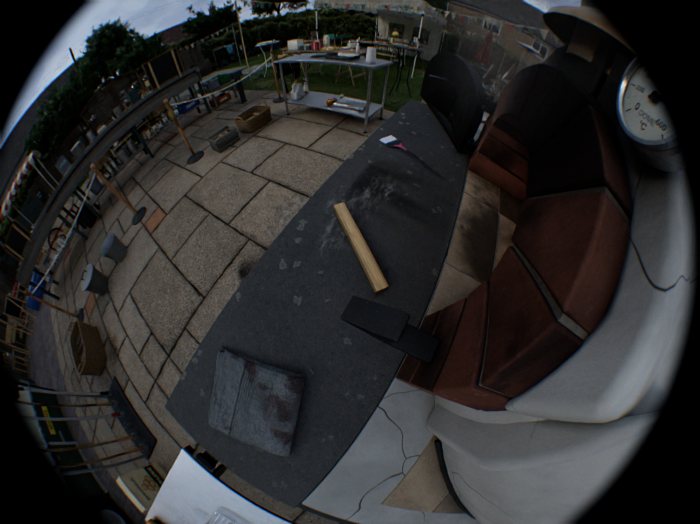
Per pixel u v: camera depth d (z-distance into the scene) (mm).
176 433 794
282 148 2092
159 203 1788
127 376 923
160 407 872
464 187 455
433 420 212
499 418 111
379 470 195
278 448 199
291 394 238
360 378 271
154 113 2637
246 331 300
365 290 335
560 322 62
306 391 261
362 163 479
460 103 446
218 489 185
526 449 59
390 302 325
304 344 295
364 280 343
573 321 58
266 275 346
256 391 247
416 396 255
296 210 1667
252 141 2205
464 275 345
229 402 234
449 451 173
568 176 75
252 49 7088
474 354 124
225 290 1347
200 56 5010
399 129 570
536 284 94
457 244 375
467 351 136
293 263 356
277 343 294
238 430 213
